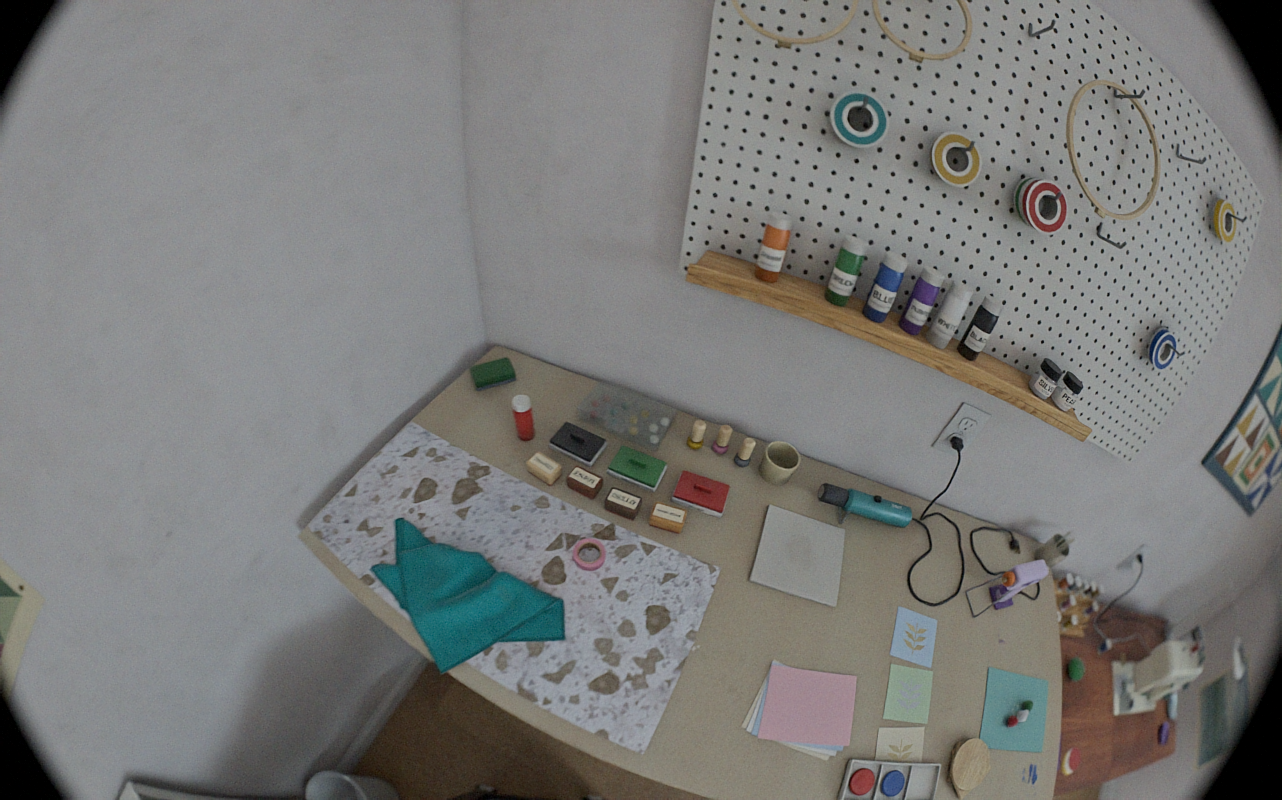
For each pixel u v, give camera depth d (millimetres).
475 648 440
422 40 439
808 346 630
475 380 800
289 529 536
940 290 442
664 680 439
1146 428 310
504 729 958
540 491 647
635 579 547
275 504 500
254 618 454
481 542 565
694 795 832
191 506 336
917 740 339
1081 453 448
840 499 617
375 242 567
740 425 796
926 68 283
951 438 584
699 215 541
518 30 468
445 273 757
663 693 425
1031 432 497
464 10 459
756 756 359
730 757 360
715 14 349
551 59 490
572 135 568
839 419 684
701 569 565
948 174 330
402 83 459
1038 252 332
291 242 418
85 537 142
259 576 470
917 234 417
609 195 613
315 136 376
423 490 619
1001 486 584
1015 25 177
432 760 825
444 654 428
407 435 703
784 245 467
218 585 381
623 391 848
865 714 387
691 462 721
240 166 291
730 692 429
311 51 291
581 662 450
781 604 526
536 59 497
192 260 277
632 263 677
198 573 342
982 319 387
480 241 784
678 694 427
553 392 829
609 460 711
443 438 711
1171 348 213
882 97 335
